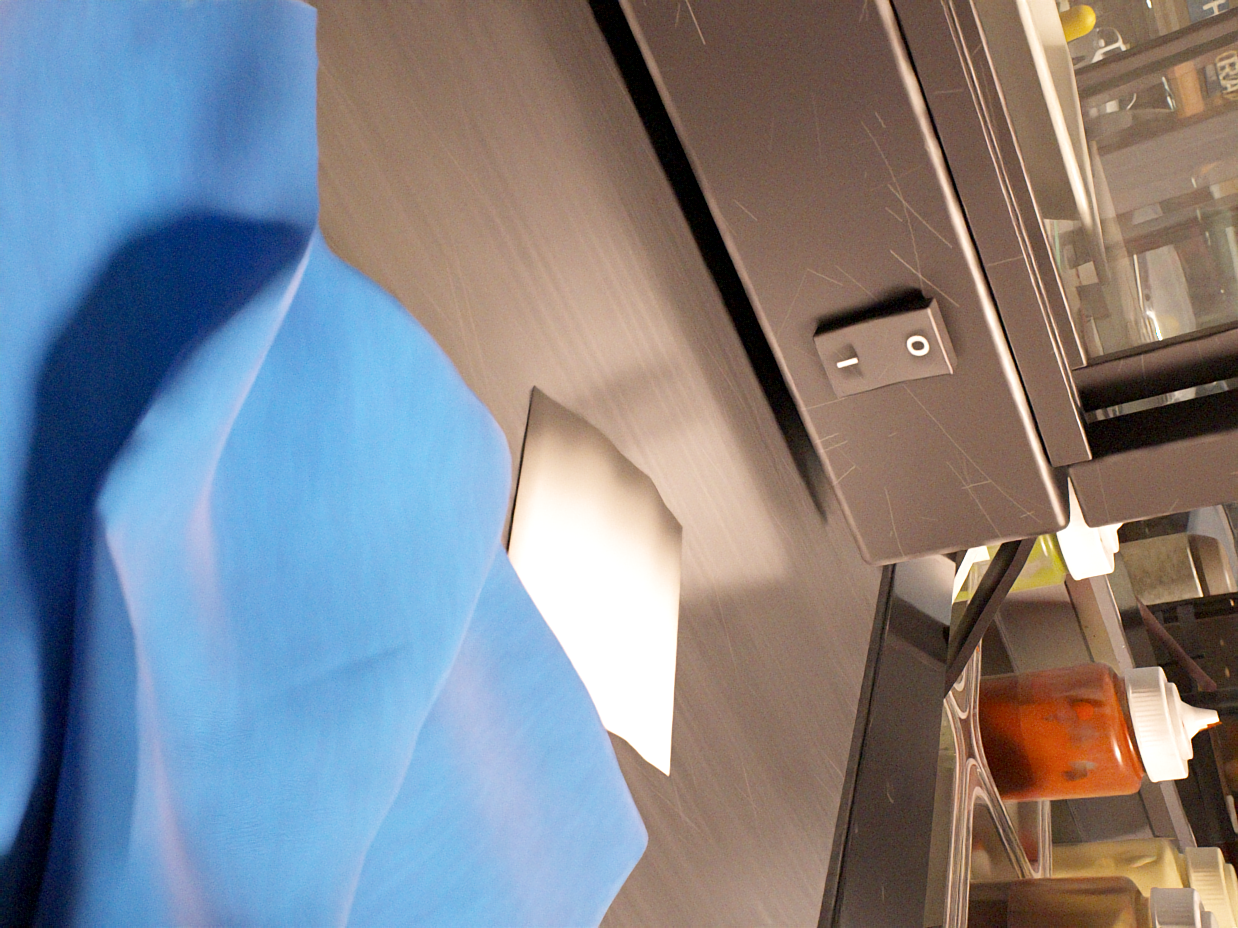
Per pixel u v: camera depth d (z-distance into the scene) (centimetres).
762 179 26.1
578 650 18.7
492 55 21.9
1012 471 28.0
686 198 29.4
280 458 13.0
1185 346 27.0
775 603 28.0
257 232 12.6
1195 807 104.5
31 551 10.6
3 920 8.9
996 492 28.5
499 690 16.3
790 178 25.9
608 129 26.0
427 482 13.6
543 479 19.5
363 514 13.2
